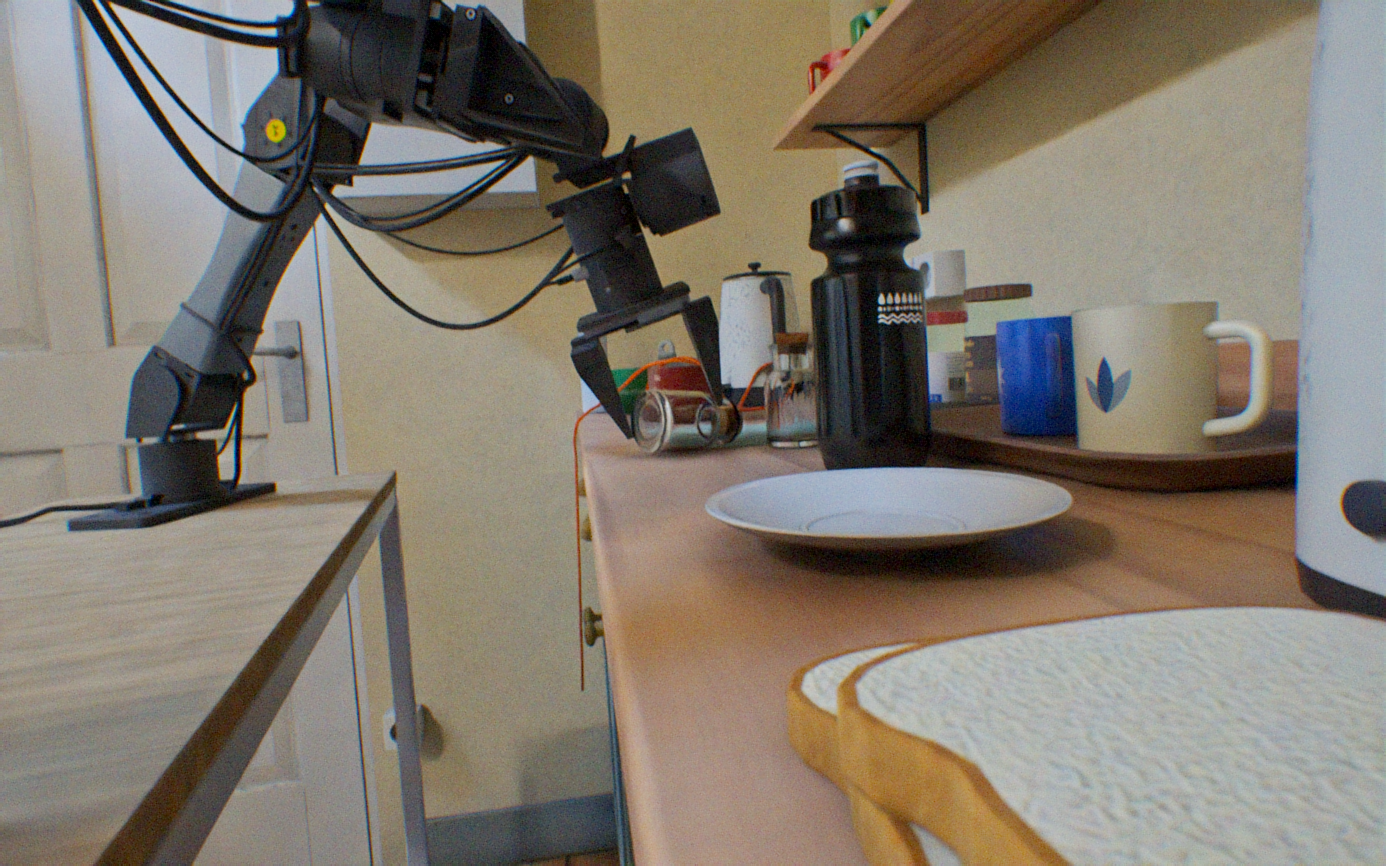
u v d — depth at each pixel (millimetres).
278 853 1447
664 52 1472
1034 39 859
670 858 131
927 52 878
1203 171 669
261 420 1402
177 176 1364
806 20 1508
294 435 1411
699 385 992
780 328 1208
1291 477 404
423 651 1465
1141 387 461
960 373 929
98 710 287
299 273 1398
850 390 489
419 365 1437
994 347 817
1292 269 593
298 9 400
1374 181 185
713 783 153
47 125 1327
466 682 1480
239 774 305
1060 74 846
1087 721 115
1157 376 457
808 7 1508
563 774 1517
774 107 1508
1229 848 85
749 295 1279
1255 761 102
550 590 1494
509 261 1450
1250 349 617
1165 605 237
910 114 1109
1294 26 578
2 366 1336
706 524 393
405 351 1432
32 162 1327
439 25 502
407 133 1280
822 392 507
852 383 488
